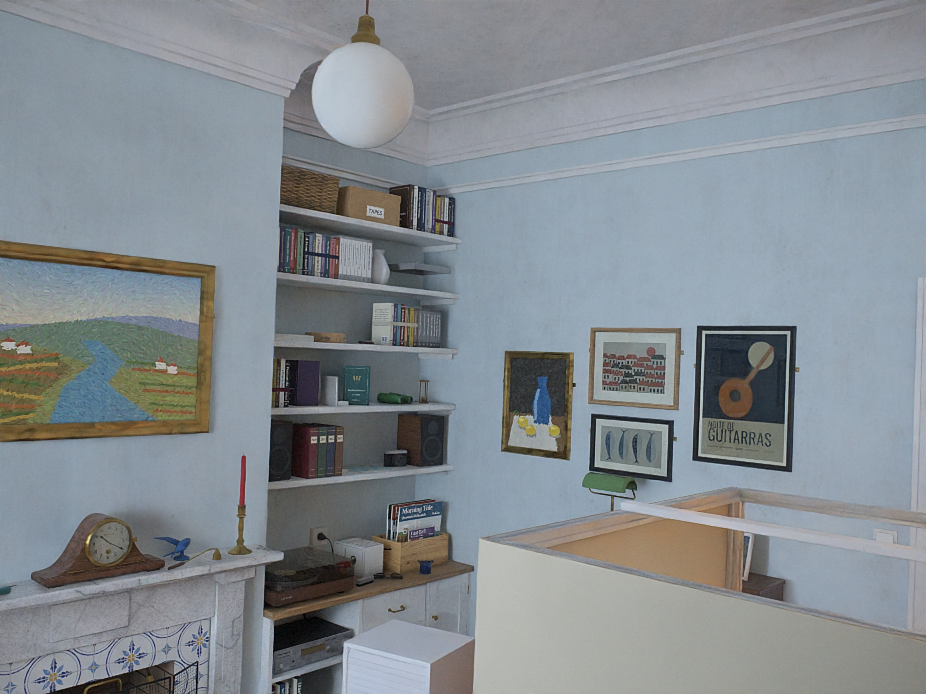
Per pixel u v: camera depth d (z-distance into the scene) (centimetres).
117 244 300.3
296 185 374.7
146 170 307.9
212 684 328.2
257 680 347.8
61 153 285.2
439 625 423.0
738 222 347.0
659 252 371.5
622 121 383.3
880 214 309.6
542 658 127.9
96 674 296.1
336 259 393.9
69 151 287.1
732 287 347.8
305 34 333.3
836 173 320.9
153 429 309.6
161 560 298.3
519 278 425.0
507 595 133.0
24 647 275.7
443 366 458.9
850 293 315.8
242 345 339.6
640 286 377.4
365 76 190.0
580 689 123.0
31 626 277.2
